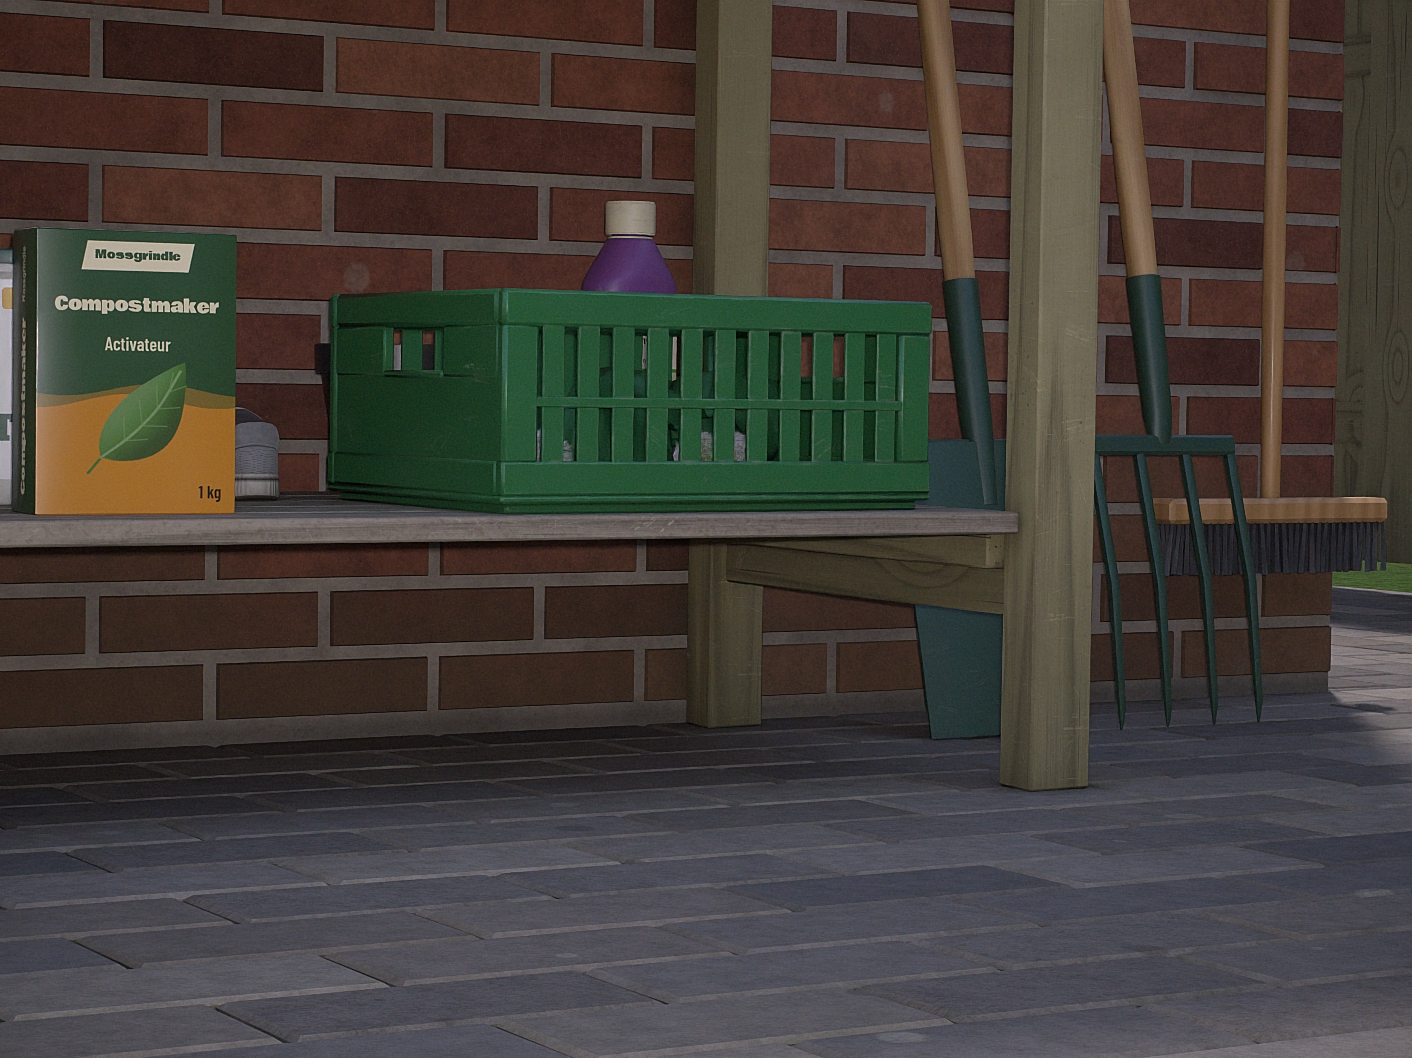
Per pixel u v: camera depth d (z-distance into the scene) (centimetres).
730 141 301.0
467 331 242.0
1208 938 190.6
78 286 226.1
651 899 201.7
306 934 187.4
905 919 195.6
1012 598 260.4
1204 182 338.8
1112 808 249.5
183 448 230.4
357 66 288.3
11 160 272.4
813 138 313.5
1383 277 525.6
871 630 320.1
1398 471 523.0
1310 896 207.8
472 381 241.8
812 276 314.2
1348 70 534.8
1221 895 206.9
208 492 231.5
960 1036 160.5
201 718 283.5
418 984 173.6
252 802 245.2
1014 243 259.7
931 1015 165.7
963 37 322.0
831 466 253.6
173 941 184.4
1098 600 334.6
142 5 277.5
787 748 287.3
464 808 243.7
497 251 296.7
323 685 289.1
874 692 320.6
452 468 244.1
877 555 274.8
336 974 174.9
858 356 254.8
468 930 190.8
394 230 290.9
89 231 226.3
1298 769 277.7
